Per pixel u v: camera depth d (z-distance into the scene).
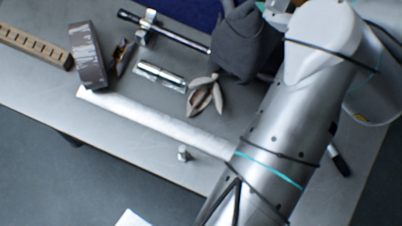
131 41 1.663
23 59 1.655
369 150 1.613
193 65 1.652
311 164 0.940
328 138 0.952
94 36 1.586
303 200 1.591
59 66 1.619
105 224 2.475
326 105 0.935
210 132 1.621
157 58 1.655
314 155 0.940
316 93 0.933
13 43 1.605
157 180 2.504
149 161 1.609
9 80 1.646
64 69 1.628
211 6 1.675
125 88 1.641
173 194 2.494
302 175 0.935
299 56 0.942
